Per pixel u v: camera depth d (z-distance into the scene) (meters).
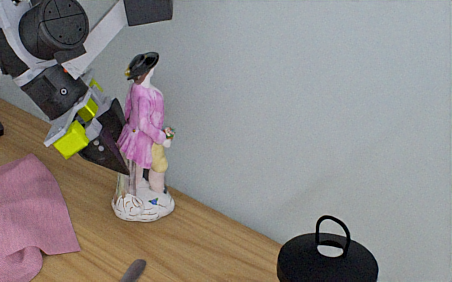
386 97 1.005
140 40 1.188
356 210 1.082
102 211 1.167
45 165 1.237
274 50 1.070
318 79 1.049
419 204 1.028
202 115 1.171
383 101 1.009
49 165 1.238
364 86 1.017
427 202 1.021
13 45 1.038
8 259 1.073
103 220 1.152
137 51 1.198
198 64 1.145
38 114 1.358
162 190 1.170
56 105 1.088
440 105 0.971
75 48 1.025
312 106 1.067
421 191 1.021
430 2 0.937
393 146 1.022
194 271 1.089
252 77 1.103
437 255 1.038
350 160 1.062
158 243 1.125
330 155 1.076
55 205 1.158
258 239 1.146
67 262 1.084
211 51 1.126
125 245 1.117
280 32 1.057
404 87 0.988
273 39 1.066
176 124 1.203
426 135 0.993
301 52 1.049
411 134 1.003
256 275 1.092
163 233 1.141
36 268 1.067
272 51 1.072
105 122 1.148
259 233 1.156
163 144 1.117
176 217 1.168
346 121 1.046
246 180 1.166
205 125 1.174
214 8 1.100
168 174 1.243
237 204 1.189
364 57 1.004
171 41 1.158
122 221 1.154
